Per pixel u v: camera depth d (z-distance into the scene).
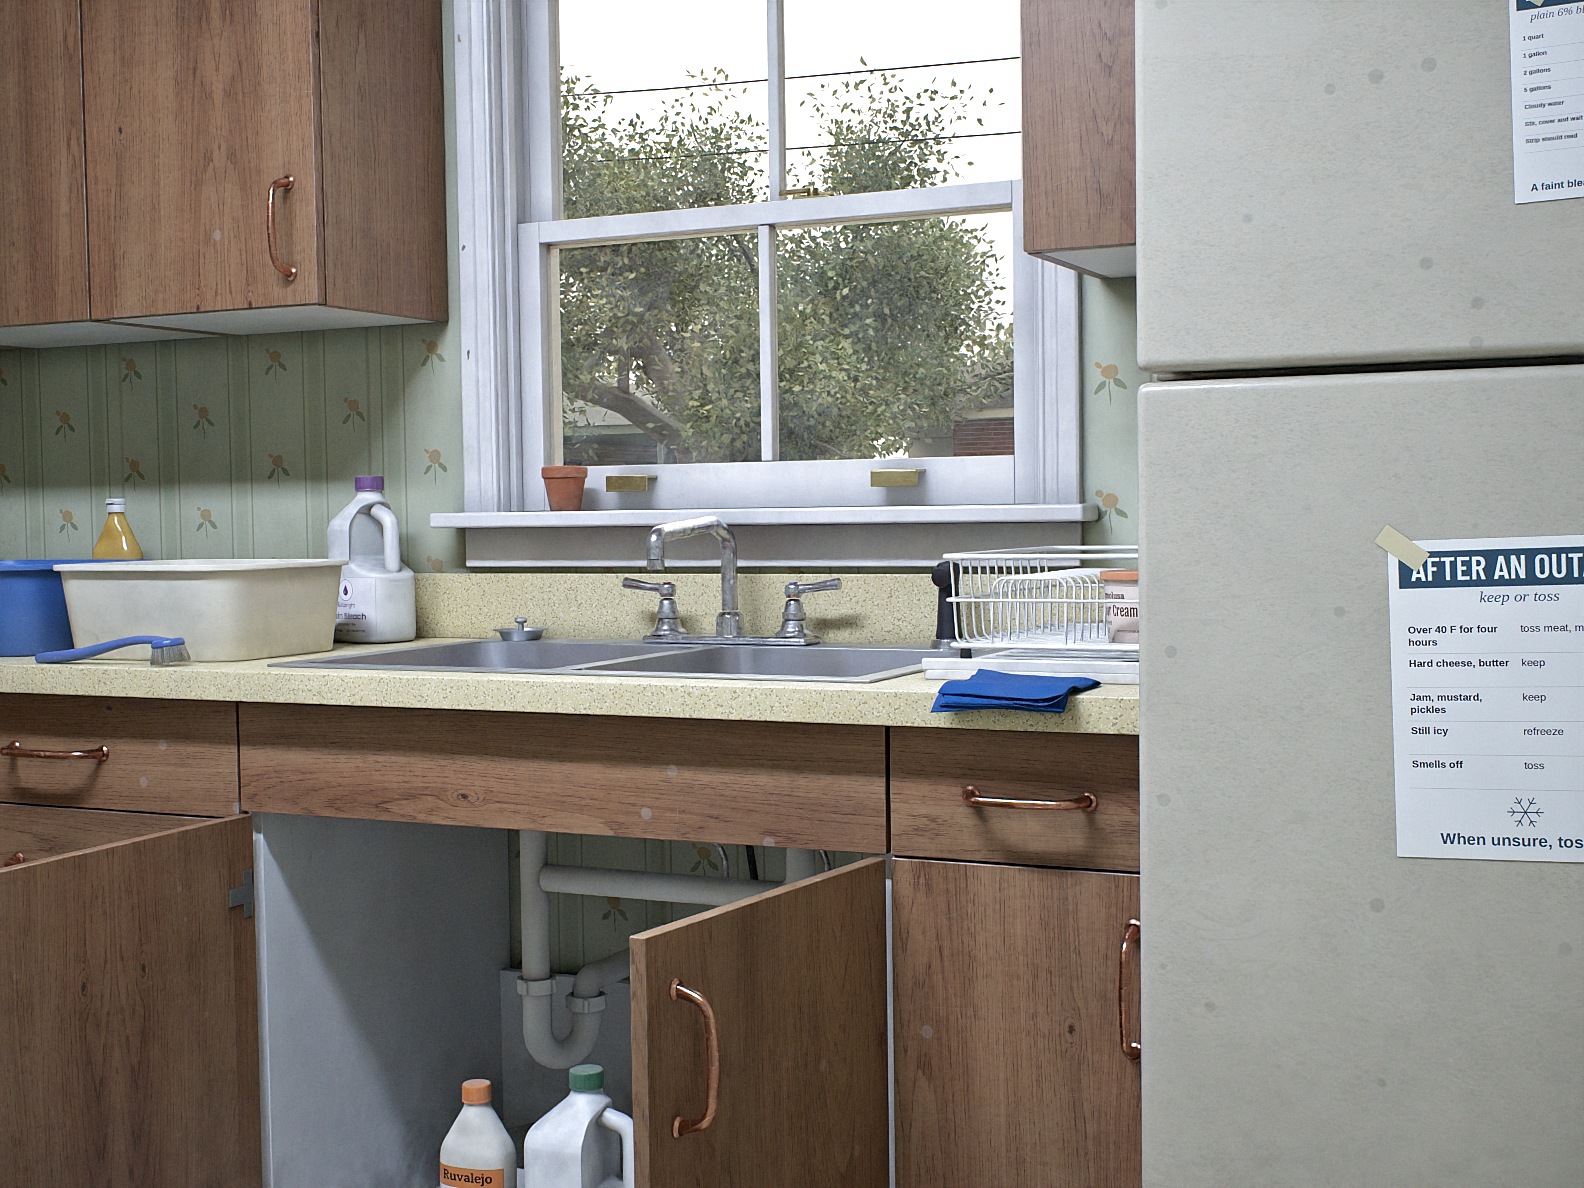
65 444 3.389
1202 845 1.809
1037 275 2.623
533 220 3.054
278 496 3.194
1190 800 1.812
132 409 3.320
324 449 3.149
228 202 2.810
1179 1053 1.828
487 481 3.007
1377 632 1.732
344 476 3.135
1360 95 1.716
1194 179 1.782
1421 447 1.708
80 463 3.376
